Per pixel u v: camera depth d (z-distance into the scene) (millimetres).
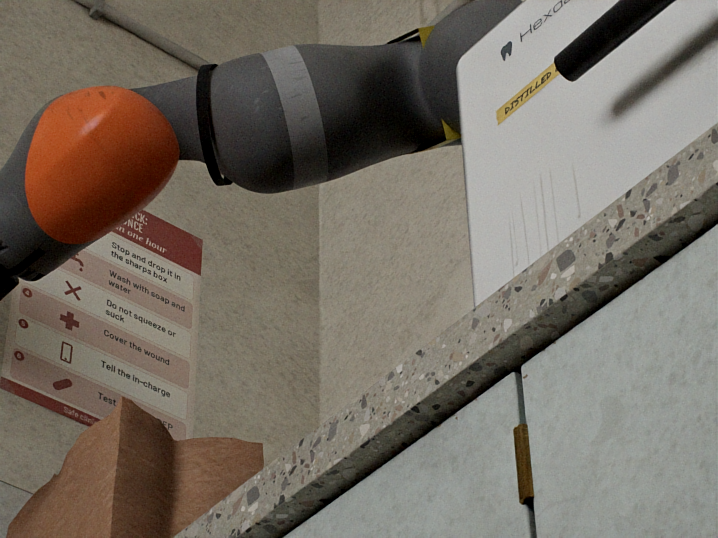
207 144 1787
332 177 1806
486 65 1460
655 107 1258
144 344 2604
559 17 1403
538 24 1423
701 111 1216
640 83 1284
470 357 1118
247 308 2792
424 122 1850
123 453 1735
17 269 1750
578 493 1017
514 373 1112
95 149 1710
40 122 1746
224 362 2695
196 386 2630
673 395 989
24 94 2723
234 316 2763
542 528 1029
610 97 1306
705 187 1007
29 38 2797
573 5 1395
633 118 1273
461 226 2681
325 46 1806
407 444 1175
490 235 1354
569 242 1086
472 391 1135
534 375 1094
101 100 1722
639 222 1041
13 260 1744
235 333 2744
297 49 1787
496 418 1106
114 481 1712
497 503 1071
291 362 2792
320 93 1755
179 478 1787
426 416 1153
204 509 1763
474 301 1340
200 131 1783
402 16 3098
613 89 1307
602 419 1027
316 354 2840
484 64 1463
